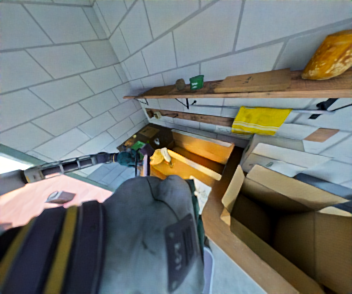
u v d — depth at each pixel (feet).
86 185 6.963
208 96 1.496
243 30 1.318
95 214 0.225
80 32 2.603
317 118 1.437
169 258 0.194
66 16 2.359
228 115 2.276
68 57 2.590
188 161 2.518
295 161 1.348
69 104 2.899
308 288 0.672
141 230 0.229
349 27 0.919
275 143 1.724
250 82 1.247
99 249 0.186
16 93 2.196
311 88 0.884
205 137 2.203
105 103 3.601
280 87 0.999
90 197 6.099
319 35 1.029
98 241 0.191
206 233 1.617
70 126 3.075
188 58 1.988
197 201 0.548
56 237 0.170
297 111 1.339
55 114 2.750
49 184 8.207
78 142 3.368
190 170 2.566
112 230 0.223
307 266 0.854
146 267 0.189
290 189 1.091
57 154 3.059
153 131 4.539
